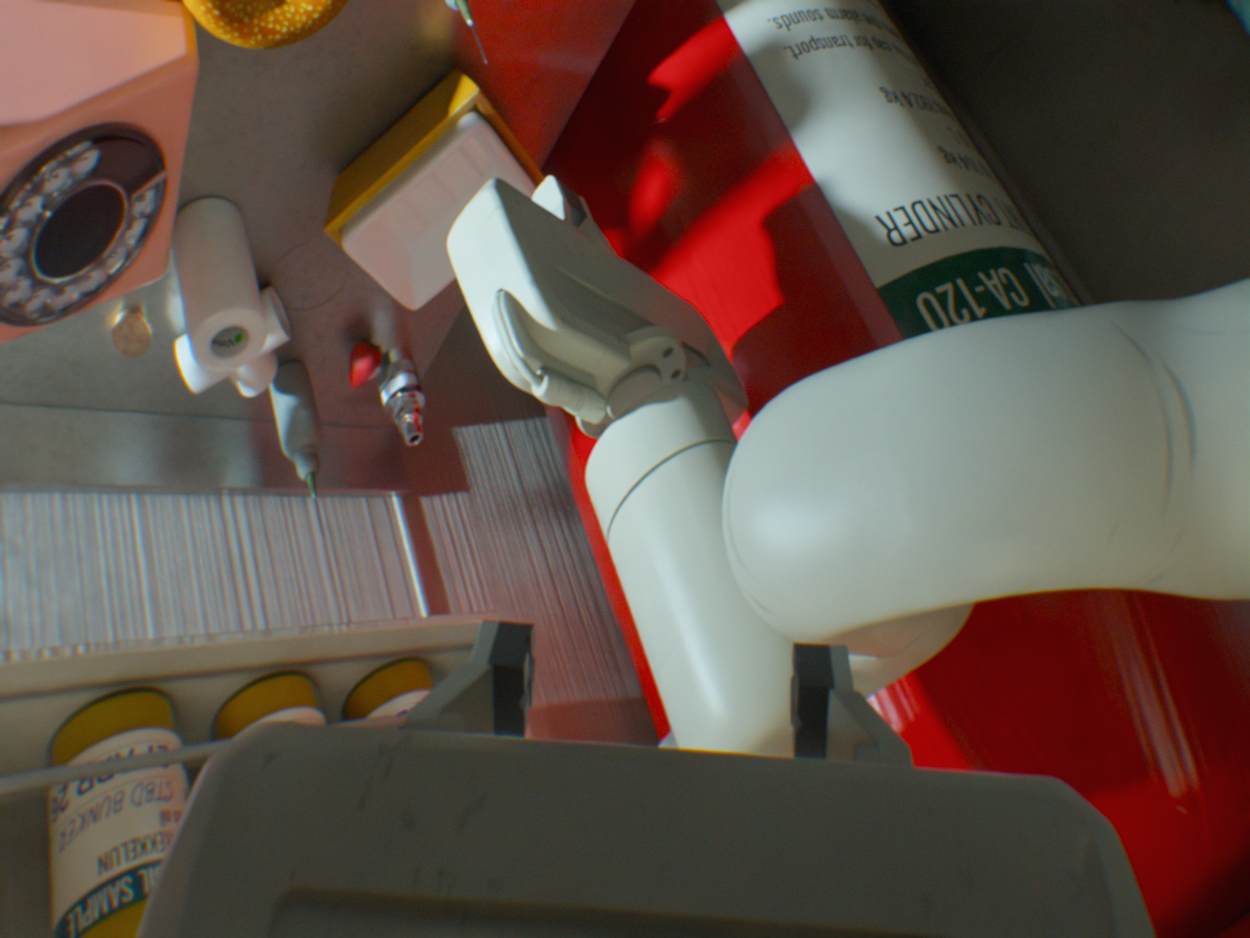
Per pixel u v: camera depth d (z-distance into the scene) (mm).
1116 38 1903
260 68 633
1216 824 558
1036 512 347
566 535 969
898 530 363
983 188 771
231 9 562
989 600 587
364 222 674
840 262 696
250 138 659
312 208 715
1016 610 583
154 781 543
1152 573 352
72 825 527
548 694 851
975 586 352
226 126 646
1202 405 356
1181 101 1811
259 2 572
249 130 655
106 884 512
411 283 739
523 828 219
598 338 495
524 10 697
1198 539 351
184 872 209
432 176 711
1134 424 352
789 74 777
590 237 602
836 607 375
